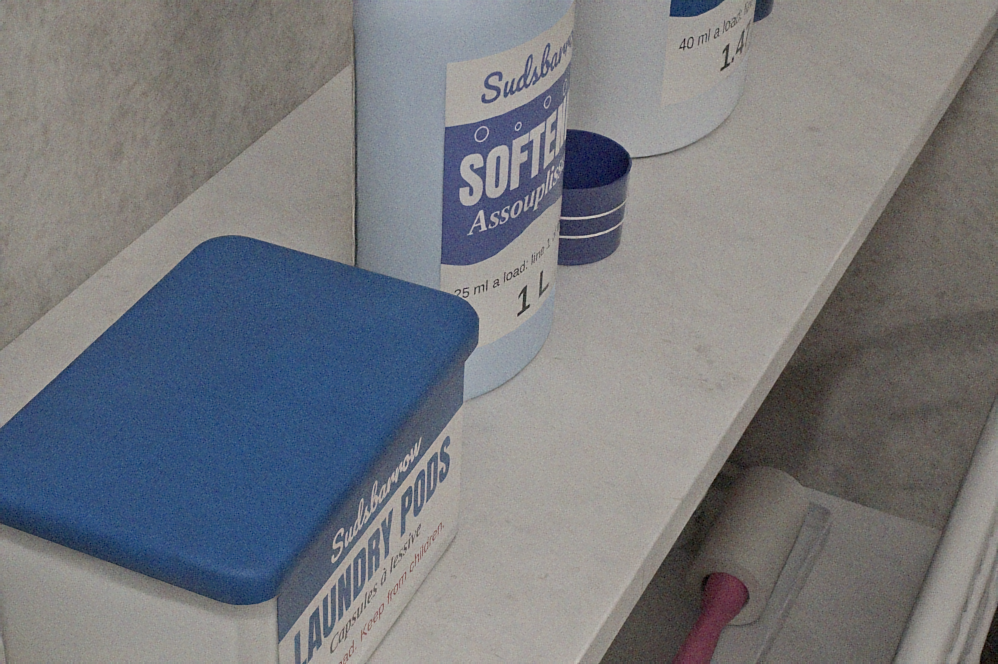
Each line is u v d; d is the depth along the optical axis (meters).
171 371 0.619
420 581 0.675
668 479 0.736
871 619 1.237
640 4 0.884
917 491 1.305
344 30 0.997
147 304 0.650
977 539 0.959
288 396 0.609
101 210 0.837
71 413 0.600
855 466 1.319
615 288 0.842
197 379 0.616
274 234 0.873
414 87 0.685
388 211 0.718
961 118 1.155
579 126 0.932
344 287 0.660
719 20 0.912
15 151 0.768
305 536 0.558
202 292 0.656
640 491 0.729
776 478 1.266
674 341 0.810
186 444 0.589
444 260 0.727
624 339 0.811
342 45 0.999
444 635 0.664
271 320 0.644
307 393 0.611
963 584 0.933
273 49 0.934
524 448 0.749
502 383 0.779
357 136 0.718
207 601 0.557
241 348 0.630
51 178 0.796
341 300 0.654
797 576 1.263
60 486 0.571
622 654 1.202
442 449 0.659
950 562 0.941
